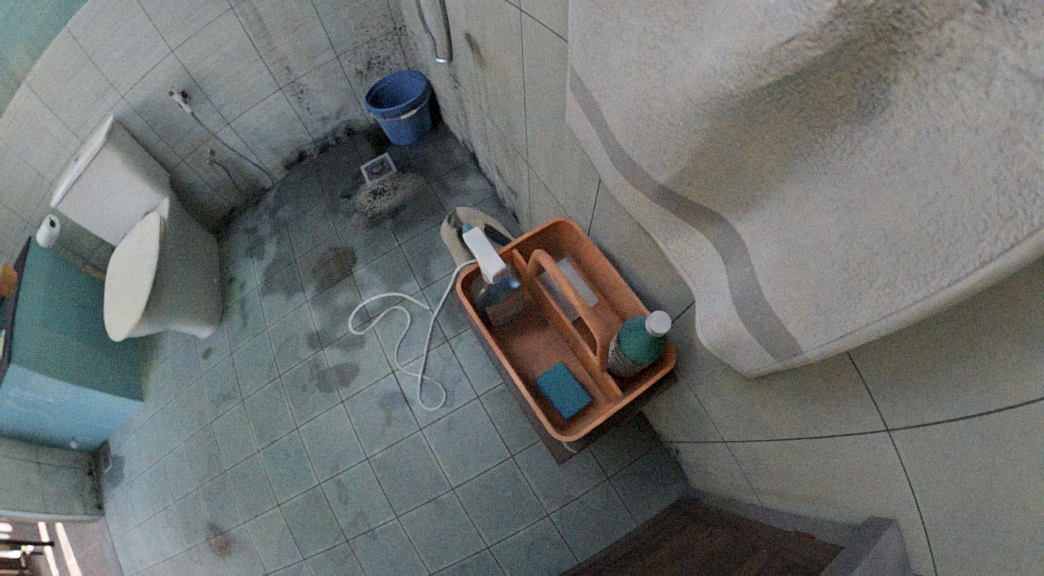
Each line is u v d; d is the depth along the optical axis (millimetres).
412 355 1113
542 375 639
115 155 617
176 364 1108
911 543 233
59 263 694
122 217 785
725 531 556
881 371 247
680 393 729
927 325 185
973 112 62
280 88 1033
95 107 512
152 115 730
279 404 1062
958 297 105
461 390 1076
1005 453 115
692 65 180
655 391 661
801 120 156
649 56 204
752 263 263
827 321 209
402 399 1069
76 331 748
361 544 923
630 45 213
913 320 140
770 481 526
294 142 1274
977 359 142
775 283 240
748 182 231
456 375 1091
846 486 340
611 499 965
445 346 1120
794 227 209
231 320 1165
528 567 906
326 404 1064
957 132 74
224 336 1144
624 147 305
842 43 98
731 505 678
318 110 1222
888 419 252
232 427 1032
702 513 693
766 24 121
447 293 1167
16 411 415
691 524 683
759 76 146
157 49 569
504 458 1011
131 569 774
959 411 165
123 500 890
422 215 1276
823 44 106
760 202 234
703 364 582
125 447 976
